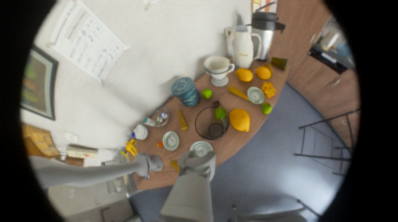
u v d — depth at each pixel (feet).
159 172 0.964
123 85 0.874
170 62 1.099
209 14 0.626
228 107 1.065
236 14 0.658
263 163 1.794
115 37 0.366
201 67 1.483
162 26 0.593
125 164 0.485
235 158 2.599
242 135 0.813
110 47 0.405
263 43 0.715
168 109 1.500
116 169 0.330
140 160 0.752
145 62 0.874
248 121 0.691
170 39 0.803
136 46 0.627
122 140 1.580
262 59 1.032
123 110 1.131
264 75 0.831
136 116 1.425
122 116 1.187
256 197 1.017
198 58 1.289
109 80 0.660
